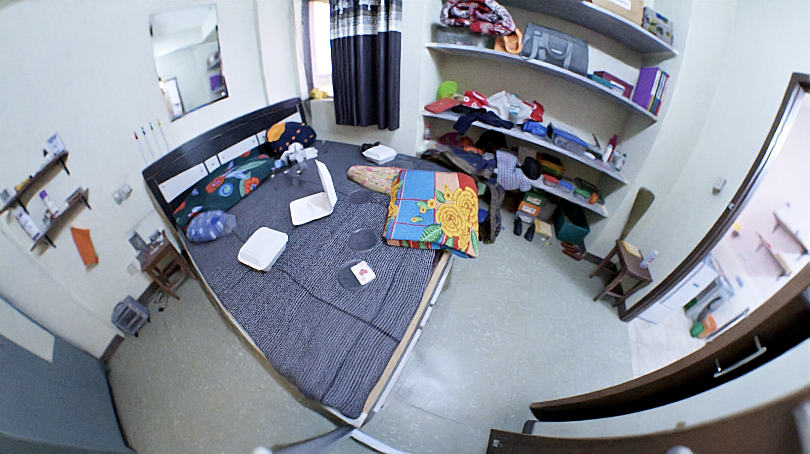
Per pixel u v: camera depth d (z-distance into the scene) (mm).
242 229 965
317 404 757
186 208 1029
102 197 415
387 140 1769
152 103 603
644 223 1003
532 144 1676
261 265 740
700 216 431
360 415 450
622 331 951
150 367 527
